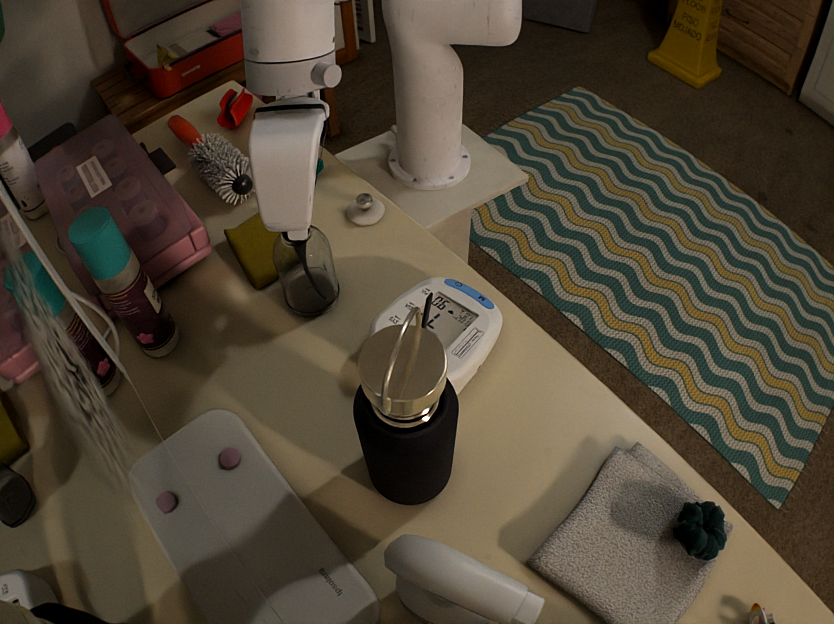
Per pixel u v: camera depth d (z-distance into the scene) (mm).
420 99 695
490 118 1985
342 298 613
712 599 407
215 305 616
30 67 1354
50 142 1015
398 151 813
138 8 1409
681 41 2088
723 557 428
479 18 585
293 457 514
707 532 409
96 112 1655
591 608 411
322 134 1968
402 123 748
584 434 512
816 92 2010
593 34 2408
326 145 1929
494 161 843
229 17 1590
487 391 543
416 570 272
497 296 605
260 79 399
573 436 512
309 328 593
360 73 2203
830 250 1594
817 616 373
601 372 1385
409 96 698
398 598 437
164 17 1500
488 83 2126
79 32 1402
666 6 2628
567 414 525
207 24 1606
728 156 1871
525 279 1557
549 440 511
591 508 458
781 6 1882
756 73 2290
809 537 1068
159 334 550
